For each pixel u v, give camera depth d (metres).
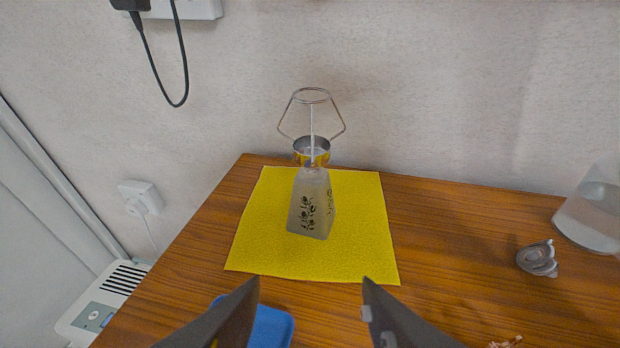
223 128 0.482
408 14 0.306
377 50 0.338
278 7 0.334
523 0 0.274
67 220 0.772
